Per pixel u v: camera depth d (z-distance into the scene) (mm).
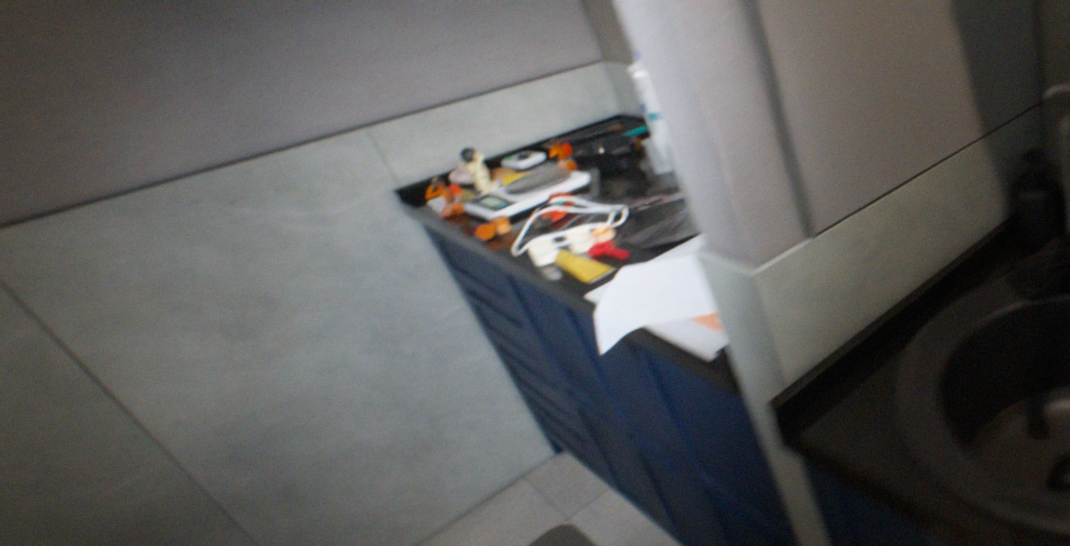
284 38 1450
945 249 986
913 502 655
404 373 1742
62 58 1230
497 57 1768
